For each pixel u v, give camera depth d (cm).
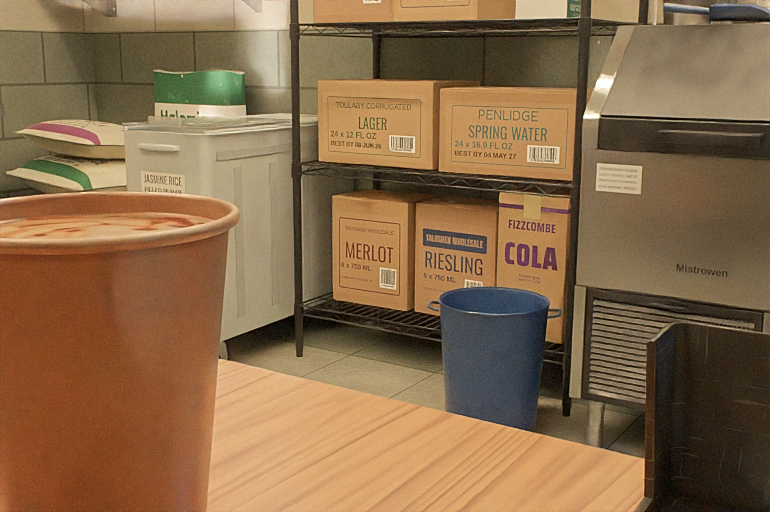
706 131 189.4
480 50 285.6
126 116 376.2
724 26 201.8
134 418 25.9
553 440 38.0
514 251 247.7
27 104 357.1
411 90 257.2
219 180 258.1
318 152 296.0
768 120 182.8
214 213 30.3
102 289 24.4
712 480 31.7
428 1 244.8
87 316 24.5
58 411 25.2
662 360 30.3
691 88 195.2
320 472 34.9
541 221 241.7
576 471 35.1
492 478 34.5
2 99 347.8
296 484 34.0
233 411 40.9
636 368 207.3
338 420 40.0
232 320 269.7
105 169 334.2
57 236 27.9
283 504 32.4
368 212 276.4
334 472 35.0
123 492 26.4
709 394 31.4
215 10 340.9
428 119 255.7
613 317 208.0
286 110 330.9
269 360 283.7
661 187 197.0
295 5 264.8
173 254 25.3
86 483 25.9
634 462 35.9
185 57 353.1
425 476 34.6
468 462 35.9
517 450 37.0
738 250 190.6
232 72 317.2
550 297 243.9
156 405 26.2
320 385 44.2
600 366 212.9
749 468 31.0
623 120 198.4
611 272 206.4
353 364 280.3
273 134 275.8
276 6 325.4
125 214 31.8
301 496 33.0
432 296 270.6
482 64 286.0
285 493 33.2
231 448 37.1
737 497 31.4
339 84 270.5
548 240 241.4
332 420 40.0
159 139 260.3
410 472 35.0
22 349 24.7
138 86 369.5
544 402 249.9
